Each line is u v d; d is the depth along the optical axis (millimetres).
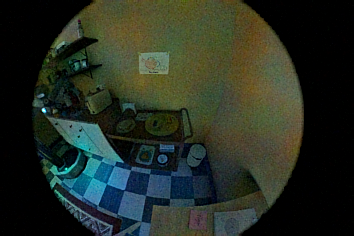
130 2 339
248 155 396
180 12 402
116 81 798
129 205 619
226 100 726
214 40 510
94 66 581
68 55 522
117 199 648
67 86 517
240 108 525
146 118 823
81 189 608
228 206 213
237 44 436
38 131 683
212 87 775
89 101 561
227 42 496
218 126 881
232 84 609
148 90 853
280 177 158
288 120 172
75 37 444
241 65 456
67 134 864
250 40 307
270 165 226
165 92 856
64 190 498
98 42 530
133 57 654
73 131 741
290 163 135
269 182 201
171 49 606
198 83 770
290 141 155
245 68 422
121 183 824
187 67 691
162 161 965
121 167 1016
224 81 718
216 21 406
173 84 800
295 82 130
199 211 217
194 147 988
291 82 147
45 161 675
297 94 129
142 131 674
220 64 629
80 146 1026
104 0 288
